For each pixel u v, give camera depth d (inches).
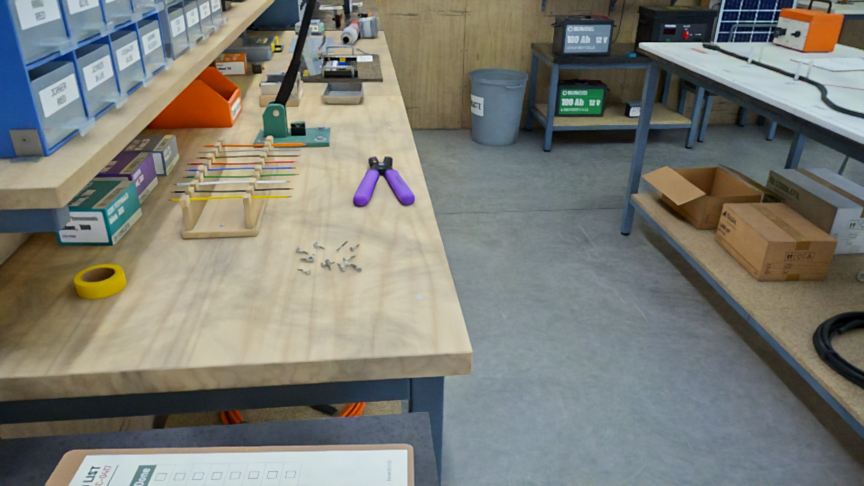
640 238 120.87
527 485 67.11
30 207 22.93
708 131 185.37
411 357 27.78
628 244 118.51
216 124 57.68
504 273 107.99
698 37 156.44
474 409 77.54
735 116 191.12
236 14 65.66
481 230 123.11
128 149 45.95
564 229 124.02
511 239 119.75
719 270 91.77
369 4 148.05
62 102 26.88
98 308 30.67
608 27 155.13
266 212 41.09
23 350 27.61
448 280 33.54
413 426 24.86
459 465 69.47
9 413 27.31
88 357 27.23
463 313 96.69
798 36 101.66
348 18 125.70
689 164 159.19
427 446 23.91
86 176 25.18
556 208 133.21
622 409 77.90
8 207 22.85
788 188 103.21
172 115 56.90
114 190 37.91
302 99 67.52
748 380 83.24
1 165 24.59
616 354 87.92
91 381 26.56
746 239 91.76
